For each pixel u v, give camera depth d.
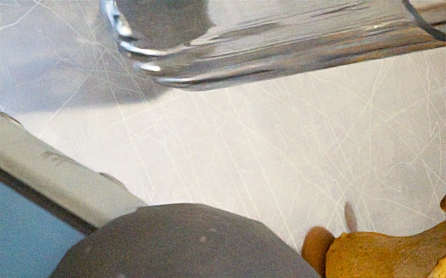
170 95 0.371
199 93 0.381
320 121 0.429
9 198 0.064
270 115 0.408
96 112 0.346
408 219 0.465
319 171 0.425
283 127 0.412
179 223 0.061
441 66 0.499
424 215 0.474
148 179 0.359
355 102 0.447
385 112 0.462
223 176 0.385
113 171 0.348
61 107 0.336
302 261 0.063
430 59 0.493
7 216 0.064
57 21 0.339
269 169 0.403
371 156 0.451
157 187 0.361
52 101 0.334
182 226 0.061
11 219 0.064
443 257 0.364
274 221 0.402
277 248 0.062
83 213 0.063
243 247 0.061
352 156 0.442
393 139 0.464
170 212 0.062
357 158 0.444
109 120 0.350
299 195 0.414
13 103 0.323
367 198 0.445
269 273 0.060
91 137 0.343
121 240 0.061
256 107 0.402
